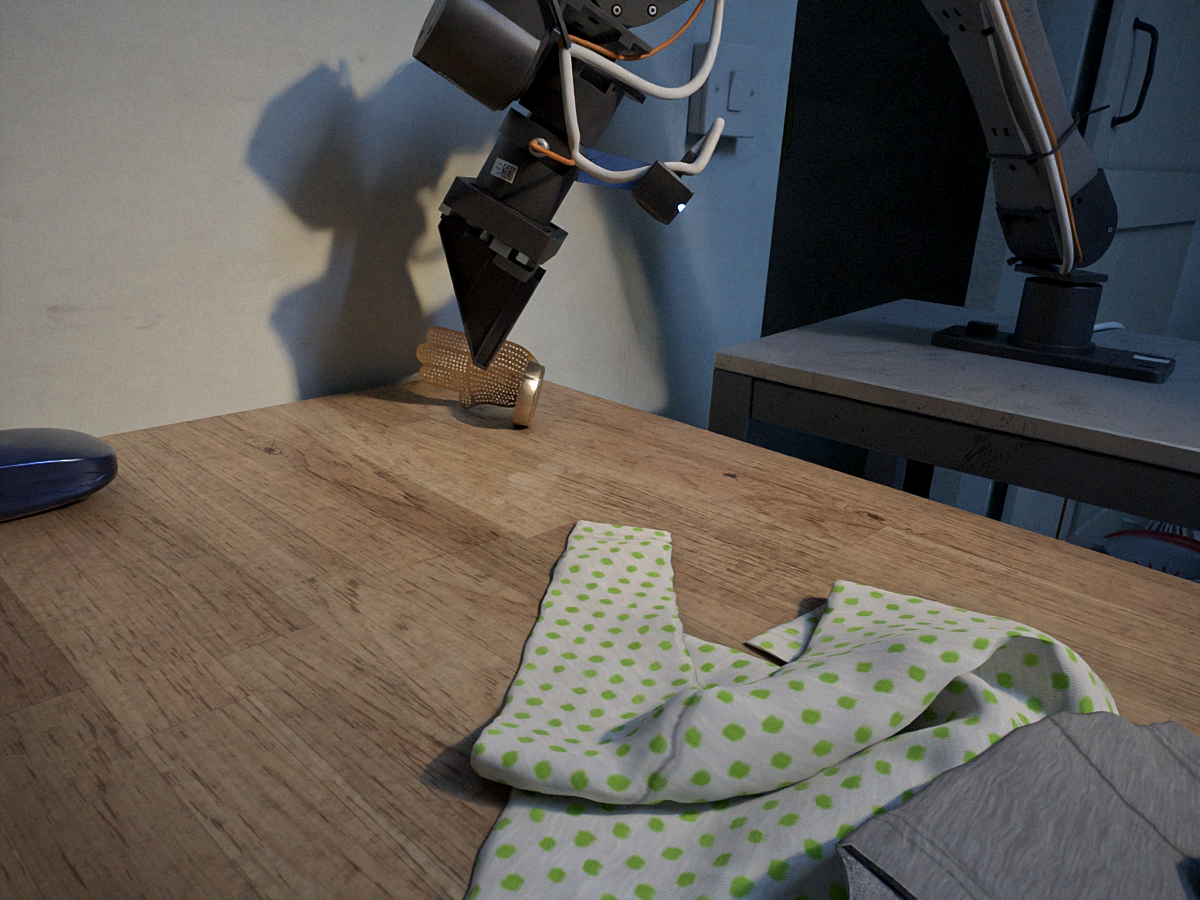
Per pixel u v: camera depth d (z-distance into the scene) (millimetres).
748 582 416
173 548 420
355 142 653
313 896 235
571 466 551
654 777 260
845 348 790
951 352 795
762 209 1031
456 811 267
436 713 311
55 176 525
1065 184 692
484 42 523
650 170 531
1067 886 223
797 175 2729
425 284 729
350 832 257
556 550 438
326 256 661
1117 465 589
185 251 588
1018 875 221
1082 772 253
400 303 717
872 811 246
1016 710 282
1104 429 588
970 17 643
